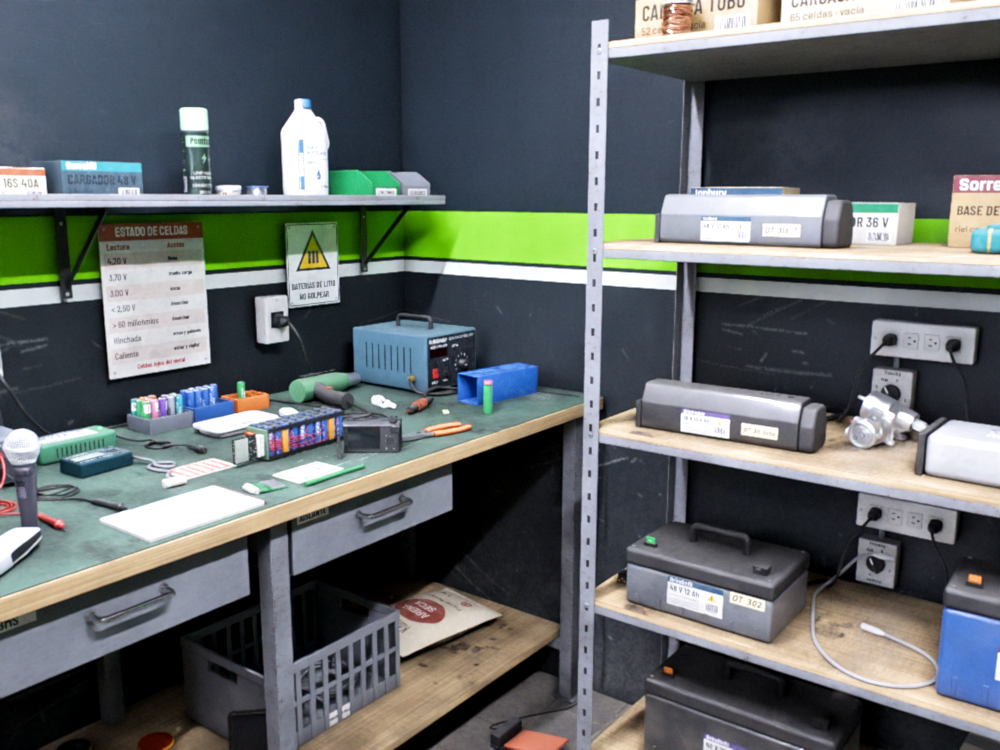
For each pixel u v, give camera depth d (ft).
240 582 5.037
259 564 5.273
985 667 4.996
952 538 6.164
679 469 7.430
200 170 6.476
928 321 6.185
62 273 6.211
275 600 5.257
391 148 8.694
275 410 7.200
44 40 6.010
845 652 5.662
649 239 6.409
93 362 6.546
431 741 7.615
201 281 7.100
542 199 7.924
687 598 6.051
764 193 6.115
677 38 5.396
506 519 8.725
